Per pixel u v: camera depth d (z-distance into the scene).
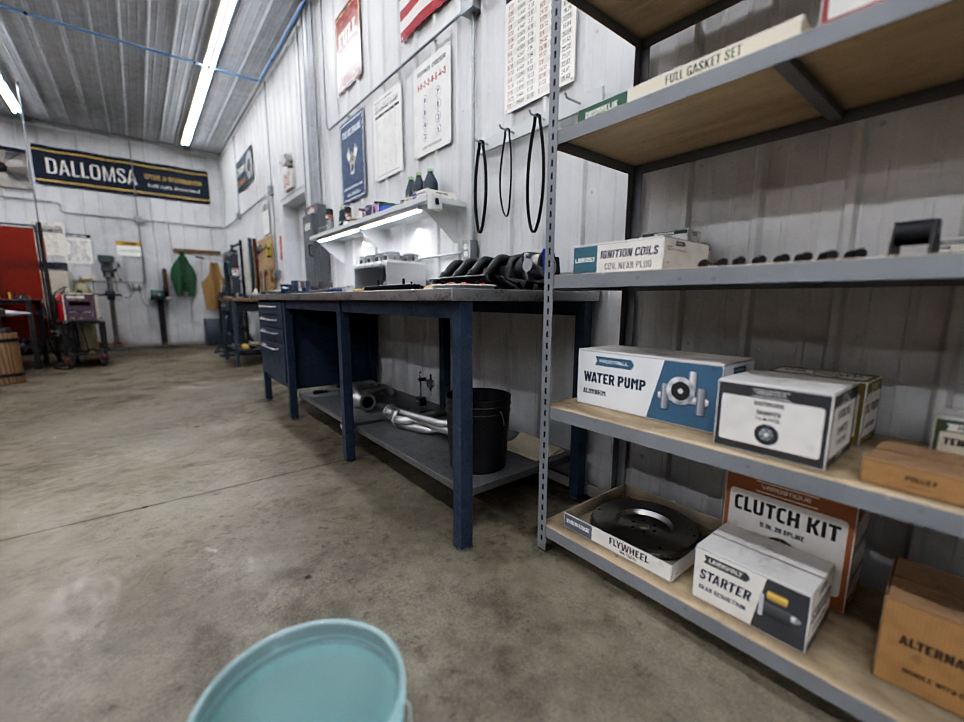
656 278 1.086
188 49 4.762
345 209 3.475
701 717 0.907
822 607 1.007
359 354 3.438
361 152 3.417
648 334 1.655
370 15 3.135
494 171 2.250
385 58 3.022
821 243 1.213
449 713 0.914
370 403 2.652
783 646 0.971
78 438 2.700
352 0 3.290
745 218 1.357
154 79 5.418
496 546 1.535
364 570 1.395
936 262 0.705
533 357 2.156
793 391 0.915
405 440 2.080
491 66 2.193
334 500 1.881
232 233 8.138
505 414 1.681
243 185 6.887
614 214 1.720
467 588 1.311
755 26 1.287
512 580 1.349
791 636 0.966
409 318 3.109
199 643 1.096
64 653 1.063
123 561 1.437
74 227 7.202
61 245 7.118
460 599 1.262
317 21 3.923
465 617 1.191
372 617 1.189
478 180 2.359
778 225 1.290
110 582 1.330
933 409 1.059
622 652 1.074
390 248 3.228
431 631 1.140
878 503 0.791
